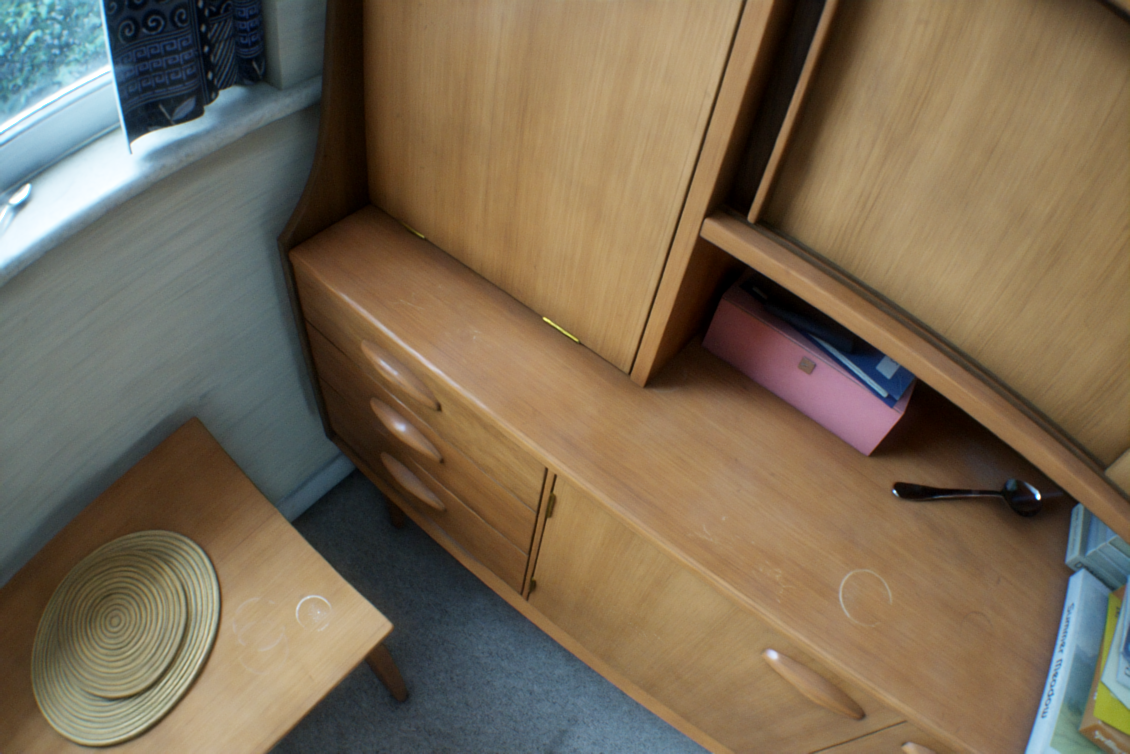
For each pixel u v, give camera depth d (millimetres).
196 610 648
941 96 367
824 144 451
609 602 753
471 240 738
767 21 382
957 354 471
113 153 573
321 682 640
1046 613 580
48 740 482
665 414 683
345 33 619
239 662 630
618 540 644
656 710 881
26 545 647
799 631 546
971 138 370
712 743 849
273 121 672
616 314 659
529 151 599
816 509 634
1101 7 247
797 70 431
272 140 721
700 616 635
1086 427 417
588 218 605
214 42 595
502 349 705
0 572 610
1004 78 327
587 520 660
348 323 760
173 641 608
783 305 660
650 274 598
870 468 678
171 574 658
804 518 625
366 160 781
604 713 1114
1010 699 510
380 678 902
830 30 378
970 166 382
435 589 1223
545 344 719
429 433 789
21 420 574
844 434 692
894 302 490
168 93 559
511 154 616
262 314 891
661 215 549
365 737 1007
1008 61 318
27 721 484
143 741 531
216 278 774
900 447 705
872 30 370
